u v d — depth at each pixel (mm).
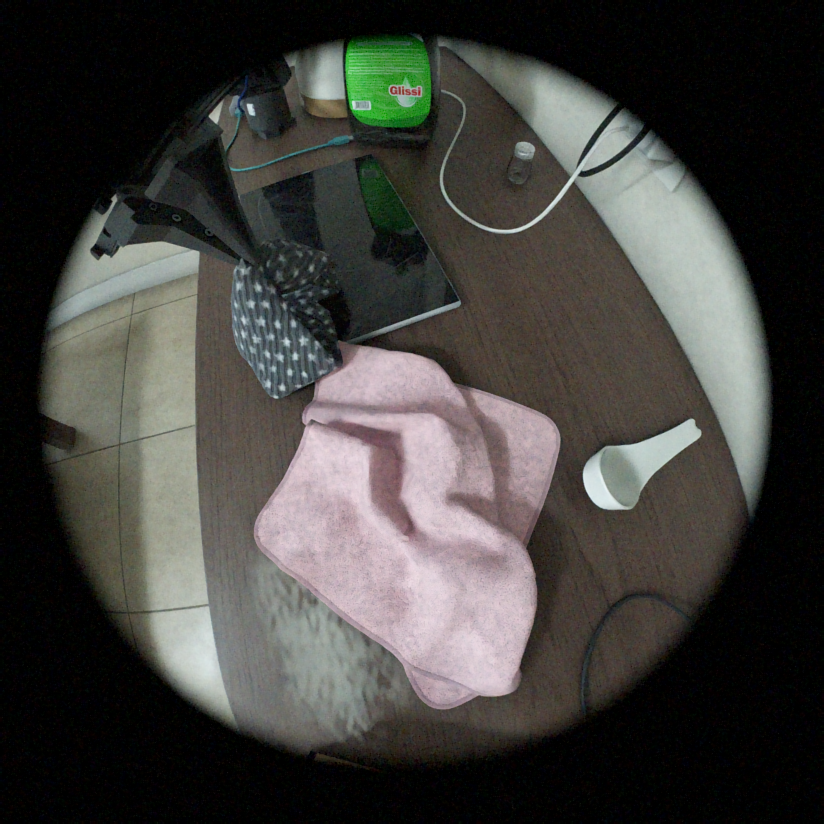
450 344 277
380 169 348
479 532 201
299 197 336
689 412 251
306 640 203
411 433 236
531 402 258
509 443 245
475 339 279
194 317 957
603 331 279
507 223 325
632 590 208
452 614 187
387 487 230
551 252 311
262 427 256
